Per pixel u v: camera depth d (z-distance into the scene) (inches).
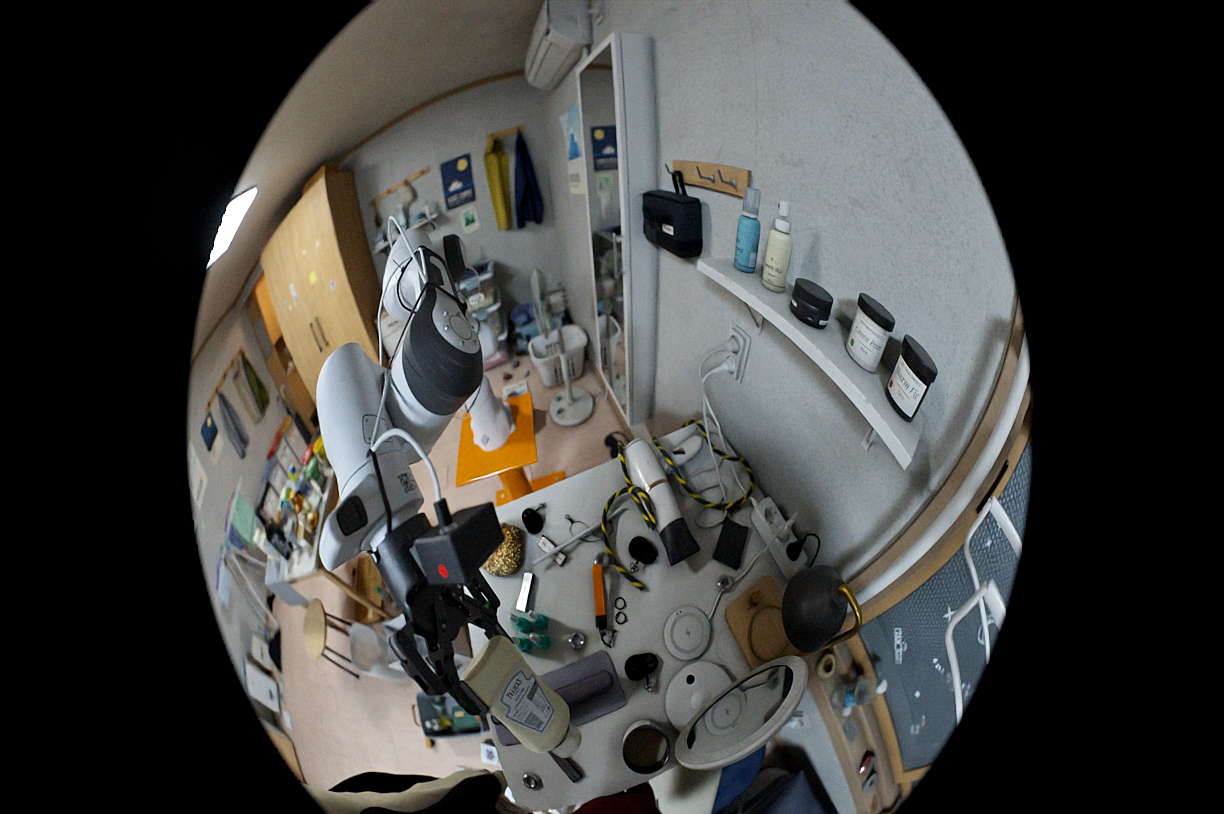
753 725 6.37
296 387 68.42
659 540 22.56
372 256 61.89
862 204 7.72
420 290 9.77
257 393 38.05
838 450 15.30
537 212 81.27
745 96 10.99
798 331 11.64
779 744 23.44
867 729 9.00
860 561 13.56
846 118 5.27
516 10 15.79
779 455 22.17
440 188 62.73
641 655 16.57
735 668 15.23
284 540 17.80
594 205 35.77
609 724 13.80
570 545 22.80
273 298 27.51
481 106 50.73
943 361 5.43
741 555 20.48
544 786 10.40
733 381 26.45
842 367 9.74
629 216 28.58
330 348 53.29
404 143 45.00
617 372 48.76
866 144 5.13
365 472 6.51
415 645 5.79
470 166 63.20
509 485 44.65
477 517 7.44
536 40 22.94
